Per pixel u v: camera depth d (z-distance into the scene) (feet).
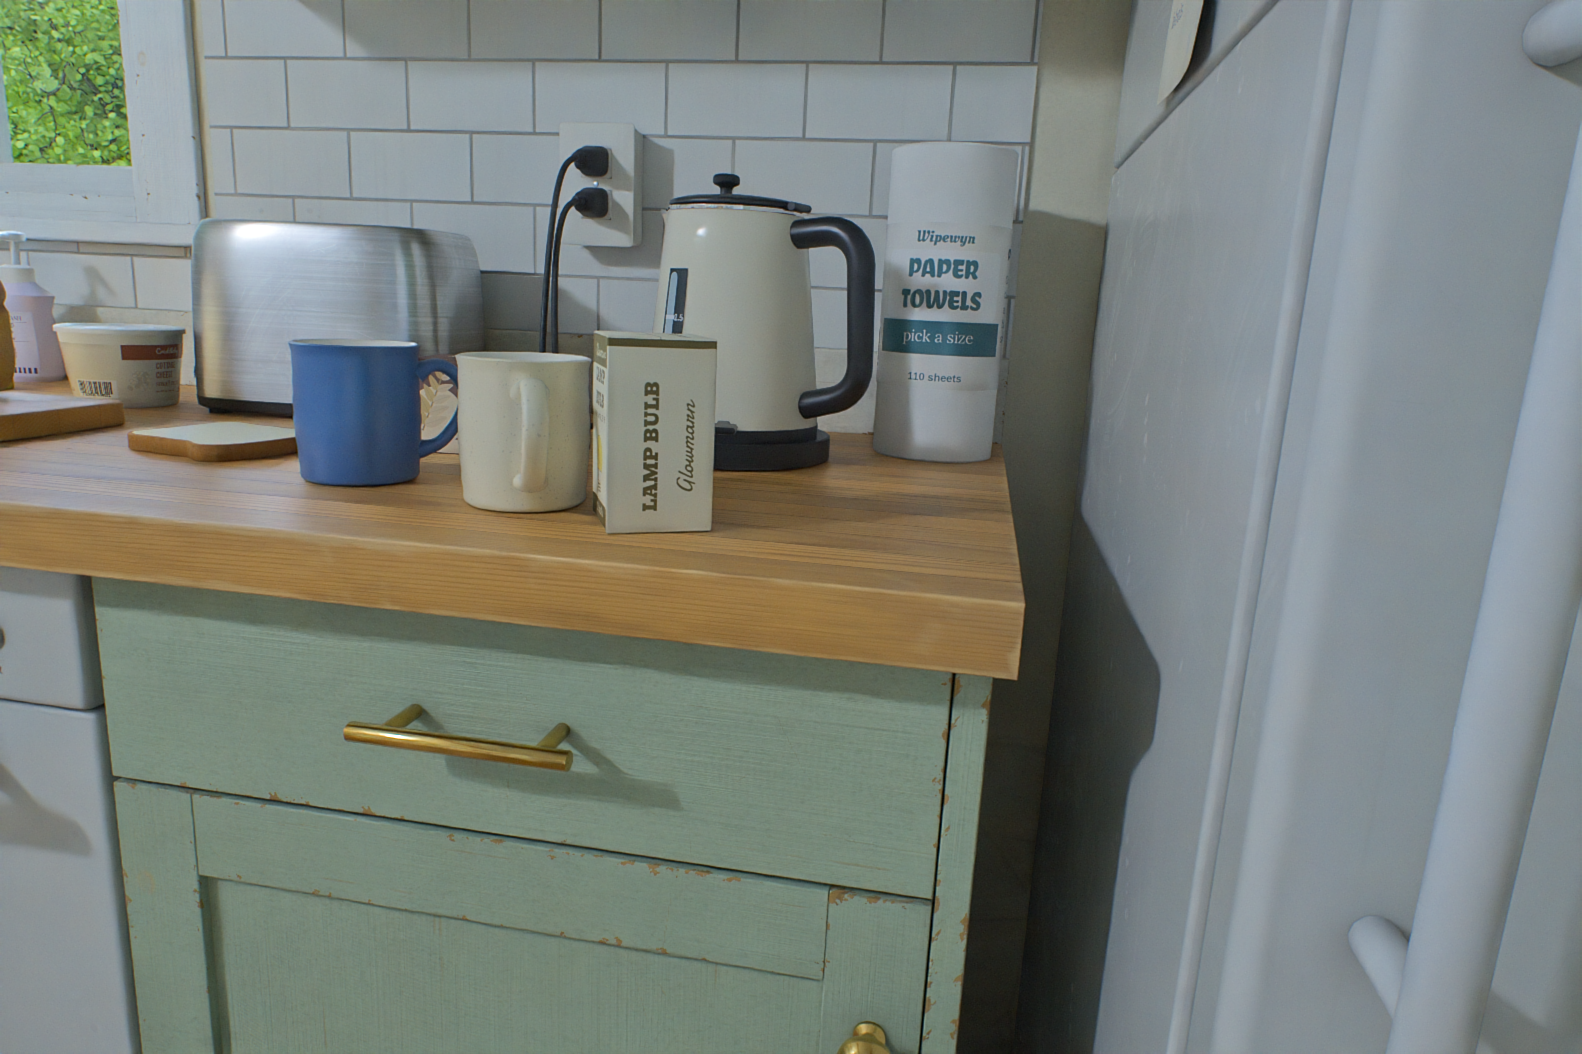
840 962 1.943
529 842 2.036
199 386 3.278
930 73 3.331
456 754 1.842
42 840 2.278
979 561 1.852
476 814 2.031
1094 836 2.363
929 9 3.291
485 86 3.620
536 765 1.815
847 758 1.852
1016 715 3.755
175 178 3.904
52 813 2.256
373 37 3.661
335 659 2.017
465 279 3.358
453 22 3.594
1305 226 1.225
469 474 2.060
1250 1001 1.225
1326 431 1.085
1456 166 0.998
